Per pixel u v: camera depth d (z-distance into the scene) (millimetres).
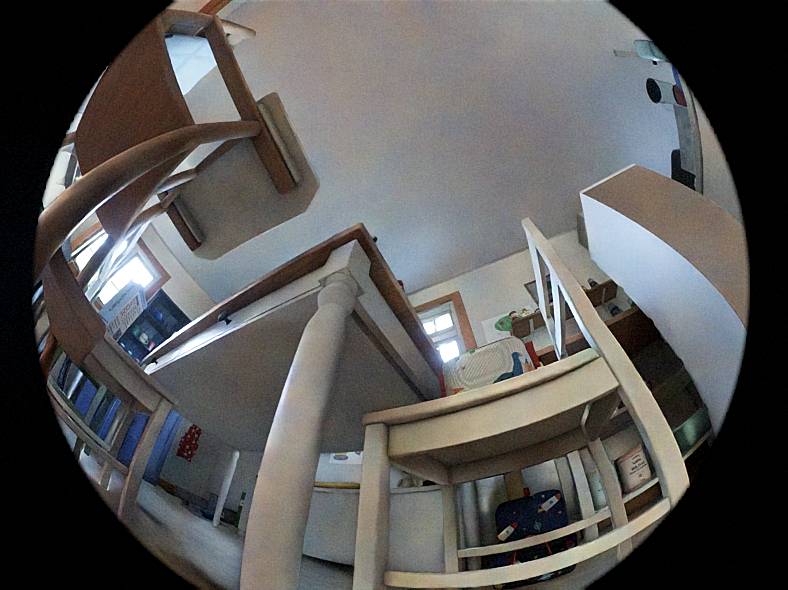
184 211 482
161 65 137
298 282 515
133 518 185
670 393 596
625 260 727
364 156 1852
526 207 2040
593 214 839
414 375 573
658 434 141
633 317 813
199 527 572
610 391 236
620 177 740
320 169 1914
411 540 639
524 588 224
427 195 2035
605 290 1318
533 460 456
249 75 1378
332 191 2031
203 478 1661
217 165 436
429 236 2265
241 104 339
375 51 1339
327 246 496
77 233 1088
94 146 170
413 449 327
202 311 2624
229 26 263
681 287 413
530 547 415
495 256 2363
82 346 97
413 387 629
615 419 614
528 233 594
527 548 417
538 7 889
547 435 456
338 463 1462
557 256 459
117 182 104
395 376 577
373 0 1045
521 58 1263
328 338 283
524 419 279
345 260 413
